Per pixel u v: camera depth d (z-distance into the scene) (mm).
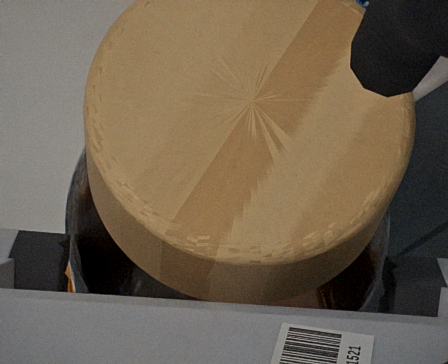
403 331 198
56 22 735
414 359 190
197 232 204
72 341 188
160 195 206
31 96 735
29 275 238
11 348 185
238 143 210
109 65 214
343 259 219
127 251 224
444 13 73
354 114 214
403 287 239
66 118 737
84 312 197
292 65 216
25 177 736
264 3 220
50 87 736
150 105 212
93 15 736
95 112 211
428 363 189
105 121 210
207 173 208
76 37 736
